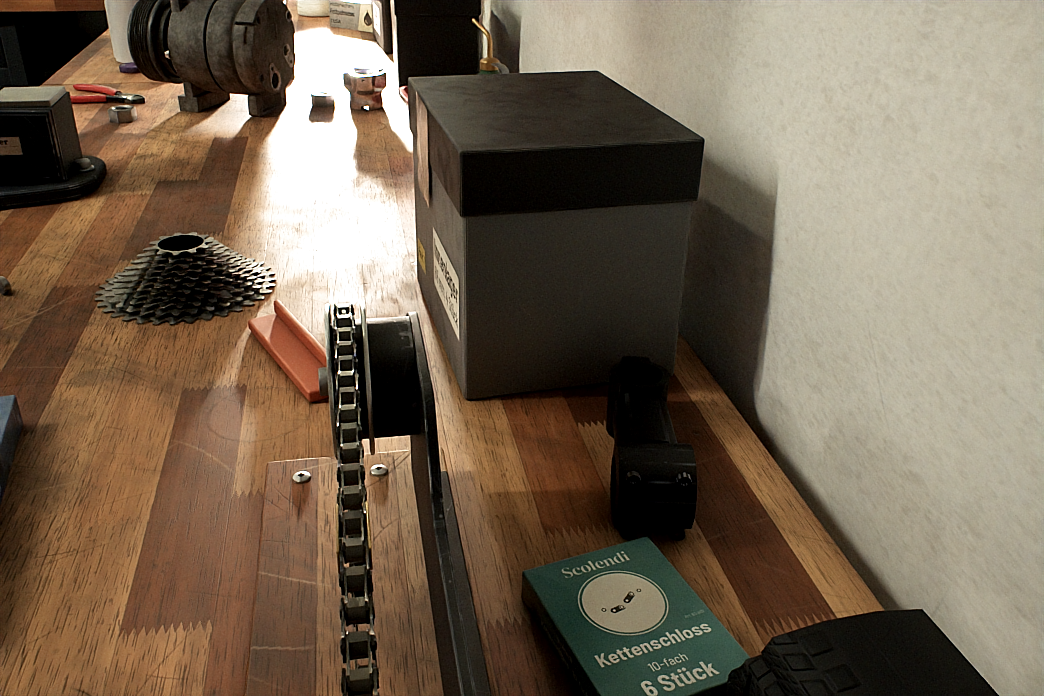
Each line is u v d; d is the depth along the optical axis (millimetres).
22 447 562
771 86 589
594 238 585
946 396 433
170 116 1254
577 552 486
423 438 395
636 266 602
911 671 312
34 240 855
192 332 699
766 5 589
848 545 531
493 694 403
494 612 447
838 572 476
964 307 417
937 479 444
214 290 735
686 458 485
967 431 420
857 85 491
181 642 427
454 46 1356
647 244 596
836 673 312
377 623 415
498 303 589
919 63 438
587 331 615
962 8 405
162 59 1247
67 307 733
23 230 876
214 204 949
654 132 579
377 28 1709
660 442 510
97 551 481
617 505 481
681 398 626
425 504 413
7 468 534
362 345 411
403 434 429
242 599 452
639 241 594
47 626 434
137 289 726
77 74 1472
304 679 386
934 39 425
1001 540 402
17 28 2240
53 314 721
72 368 648
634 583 440
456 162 547
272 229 890
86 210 927
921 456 456
